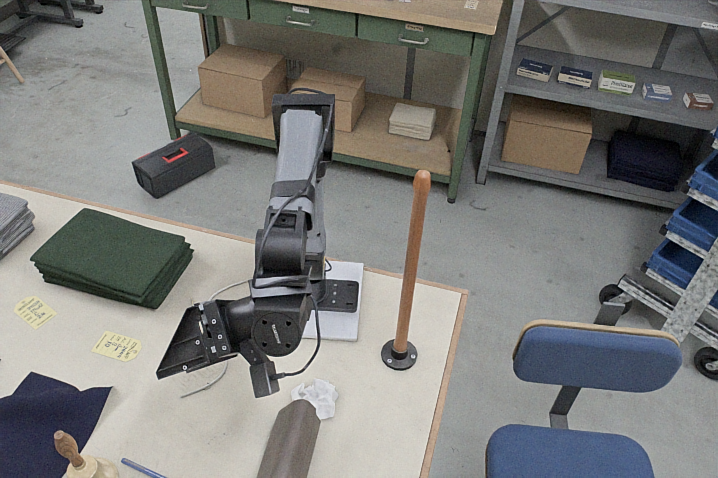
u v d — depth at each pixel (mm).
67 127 3108
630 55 2683
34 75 3474
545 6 2646
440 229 2656
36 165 2875
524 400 2059
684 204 1995
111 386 1030
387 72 3088
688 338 2273
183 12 4130
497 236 2638
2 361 1073
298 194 770
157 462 953
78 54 3666
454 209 2755
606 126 2948
